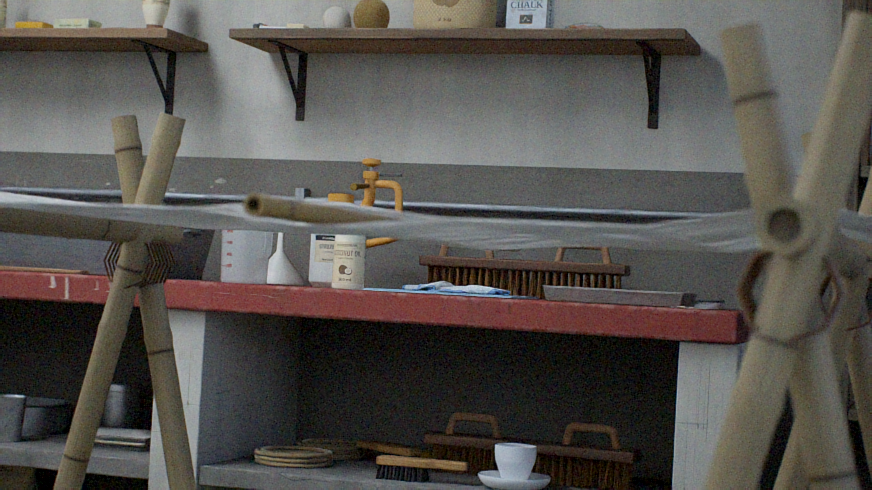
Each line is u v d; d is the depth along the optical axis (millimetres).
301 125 3767
